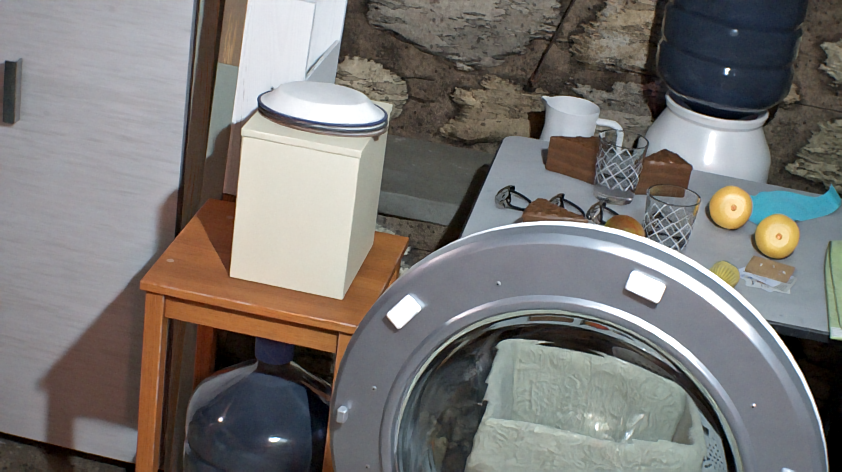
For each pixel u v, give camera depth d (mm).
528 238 1701
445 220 3293
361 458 1866
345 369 1833
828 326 2560
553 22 3404
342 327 2455
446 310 1761
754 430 1678
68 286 3134
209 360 2888
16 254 3130
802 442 1663
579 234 1688
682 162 2947
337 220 2471
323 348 2493
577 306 1697
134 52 2923
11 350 3216
